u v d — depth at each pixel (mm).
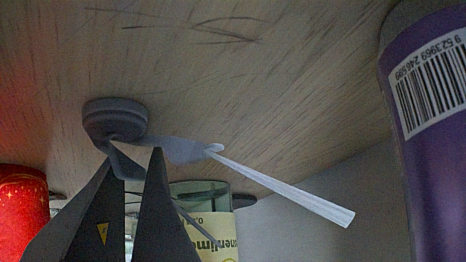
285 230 321
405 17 68
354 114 149
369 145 203
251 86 116
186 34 85
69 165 187
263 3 76
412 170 68
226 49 94
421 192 63
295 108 138
